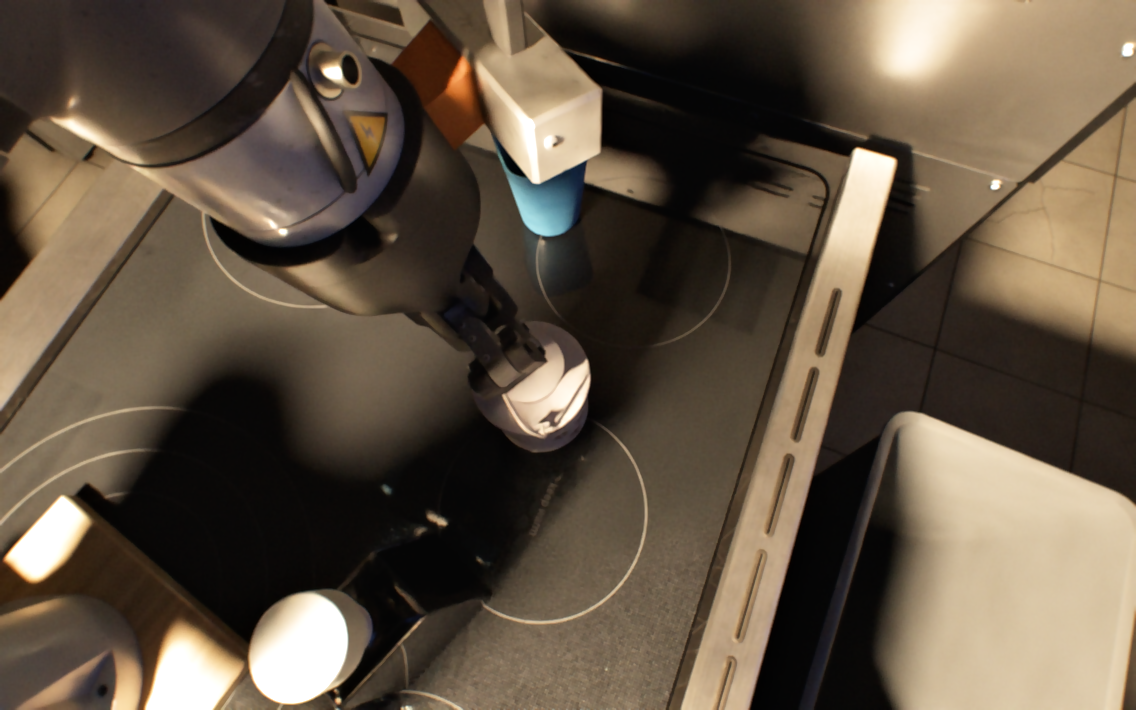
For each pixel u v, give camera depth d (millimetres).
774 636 856
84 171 1649
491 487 431
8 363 464
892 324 1432
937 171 560
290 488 434
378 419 450
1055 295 1446
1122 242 1489
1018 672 741
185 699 377
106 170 513
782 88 544
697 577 406
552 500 426
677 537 416
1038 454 1319
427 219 179
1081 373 1379
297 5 130
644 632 396
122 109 114
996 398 1364
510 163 459
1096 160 1572
